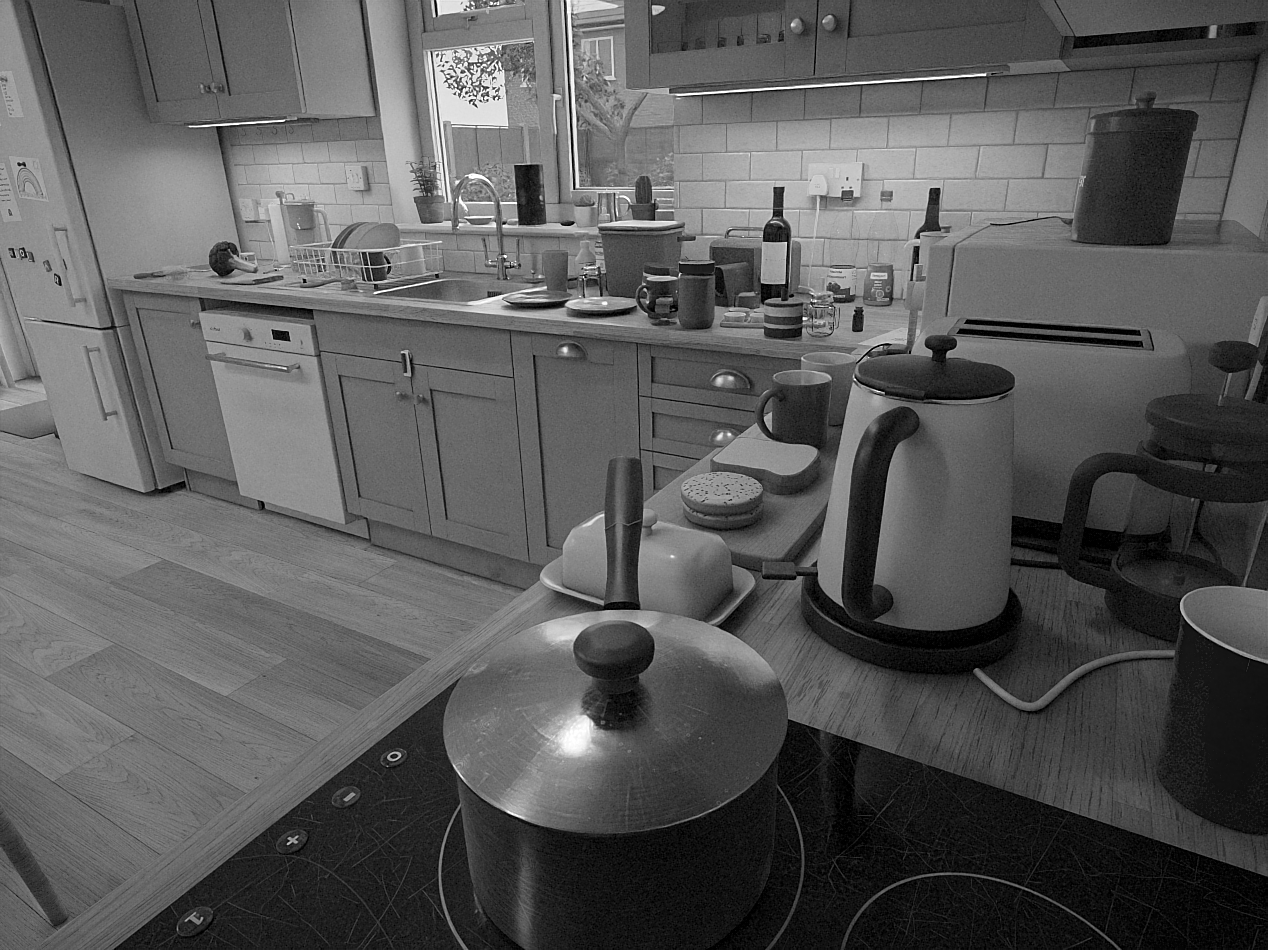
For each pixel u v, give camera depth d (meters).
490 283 2.673
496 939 0.408
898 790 0.496
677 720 0.398
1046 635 0.661
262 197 3.331
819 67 1.790
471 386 2.293
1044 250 0.936
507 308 2.183
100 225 2.982
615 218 2.587
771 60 1.837
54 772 1.830
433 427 2.428
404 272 2.715
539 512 2.320
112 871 1.568
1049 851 0.451
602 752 0.379
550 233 2.633
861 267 2.197
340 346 2.521
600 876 0.361
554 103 2.685
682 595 0.668
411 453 2.518
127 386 3.161
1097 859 0.445
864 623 0.634
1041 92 1.860
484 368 2.244
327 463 2.731
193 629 2.384
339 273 2.844
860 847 0.456
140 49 2.933
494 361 2.217
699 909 0.382
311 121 2.888
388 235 2.801
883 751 0.529
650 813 0.354
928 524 0.591
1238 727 0.446
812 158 2.167
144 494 3.385
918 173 2.047
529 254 2.744
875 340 1.707
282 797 0.511
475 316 2.146
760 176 2.254
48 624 2.430
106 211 2.992
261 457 2.920
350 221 3.121
